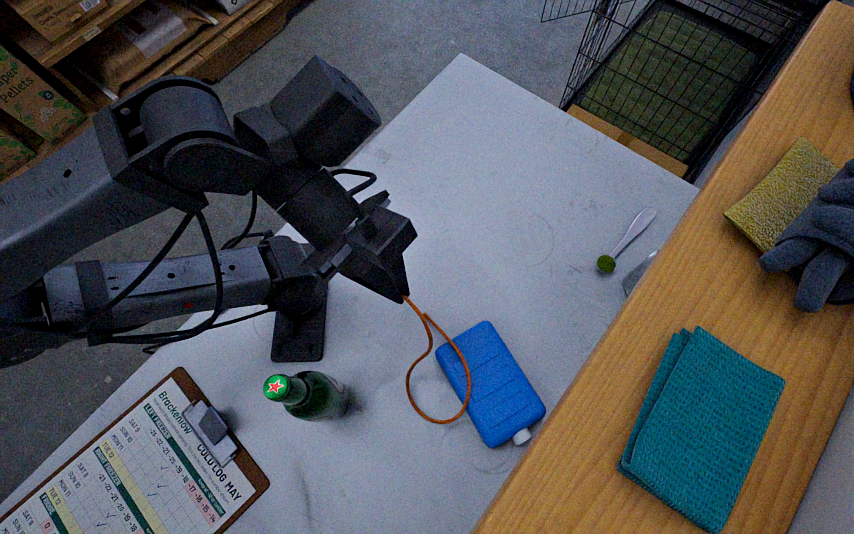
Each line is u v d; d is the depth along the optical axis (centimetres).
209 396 59.6
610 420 27.4
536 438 27.7
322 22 208.3
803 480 25.9
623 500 25.7
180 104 27.9
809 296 26.4
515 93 77.8
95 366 149.7
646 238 66.6
